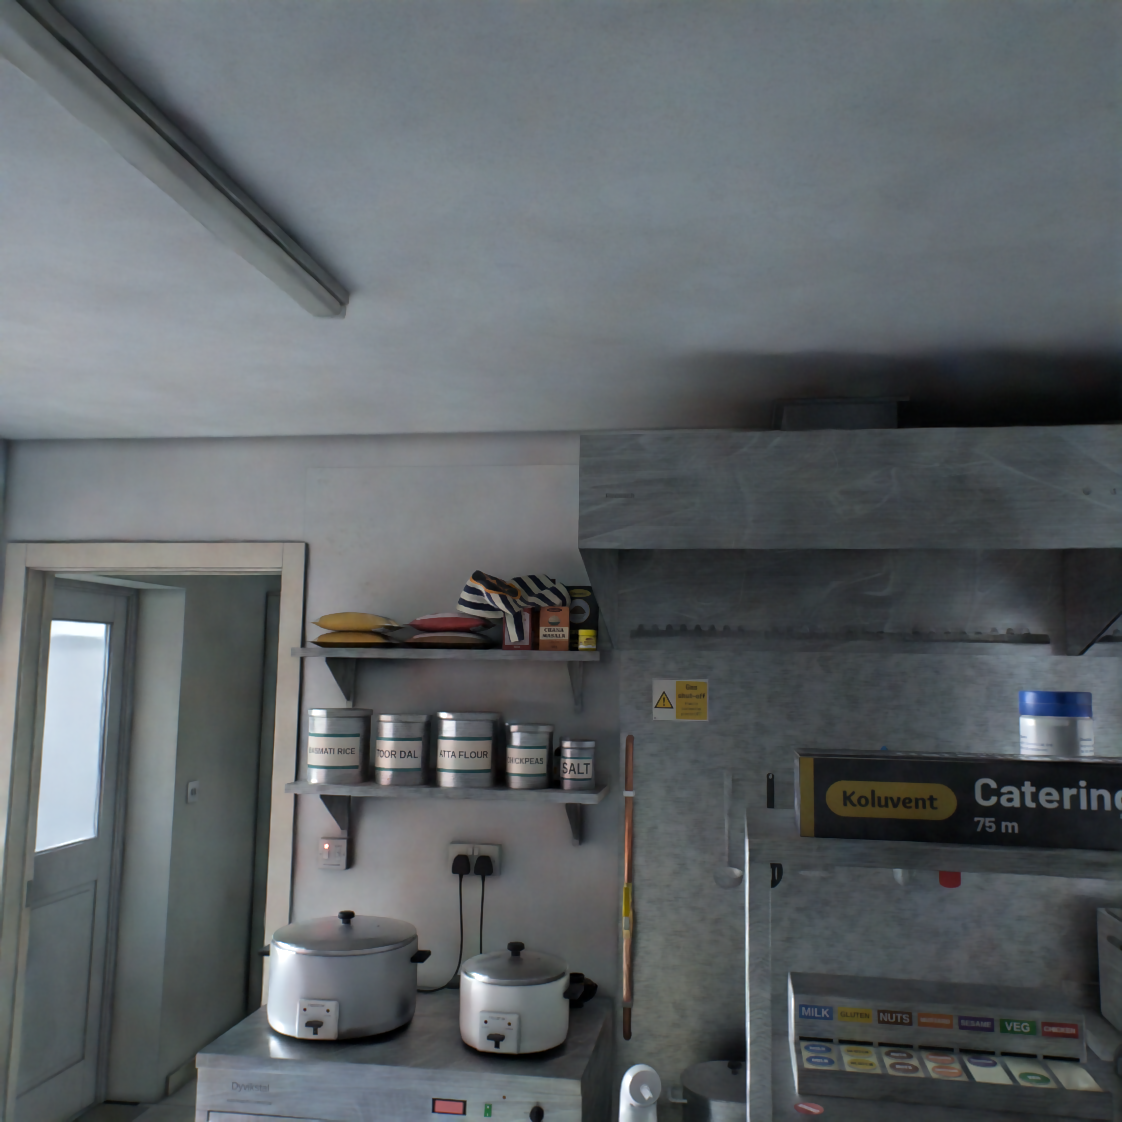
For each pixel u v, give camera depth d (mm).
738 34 1195
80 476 3411
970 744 2916
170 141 1416
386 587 3217
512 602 2894
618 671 3084
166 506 3355
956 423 3010
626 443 2333
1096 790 1170
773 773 2984
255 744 5216
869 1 1135
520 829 3081
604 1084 2781
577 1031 2689
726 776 2963
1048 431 2201
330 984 2574
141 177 1571
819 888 2939
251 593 5170
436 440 3242
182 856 4540
